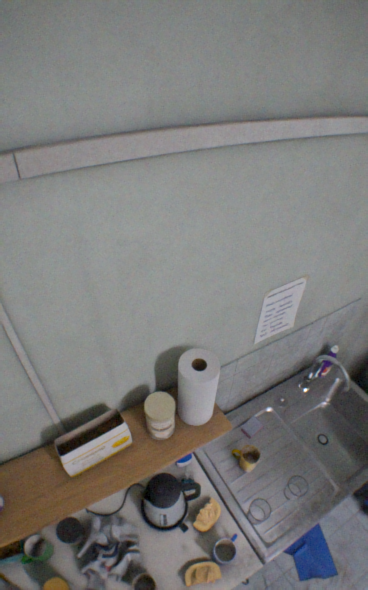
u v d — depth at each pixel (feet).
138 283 2.300
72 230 1.799
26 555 3.123
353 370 7.495
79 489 2.607
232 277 2.827
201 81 1.640
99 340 2.450
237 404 4.722
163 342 2.889
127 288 2.276
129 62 1.412
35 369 2.290
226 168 2.081
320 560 5.469
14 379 2.241
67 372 2.483
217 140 1.837
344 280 4.089
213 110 1.782
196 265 2.496
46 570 3.232
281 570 5.378
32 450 2.872
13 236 1.643
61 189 1.628
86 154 1.518
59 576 3.199
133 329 2.574
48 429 2.801
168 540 3.567
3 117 1.293
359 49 1.989
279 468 4.264
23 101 1.296
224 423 3.120
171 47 1.457
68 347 2.328
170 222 2.117
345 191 2.918
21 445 2.743
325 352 5.390
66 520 3.403
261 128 1.937
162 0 1.297
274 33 1.650
